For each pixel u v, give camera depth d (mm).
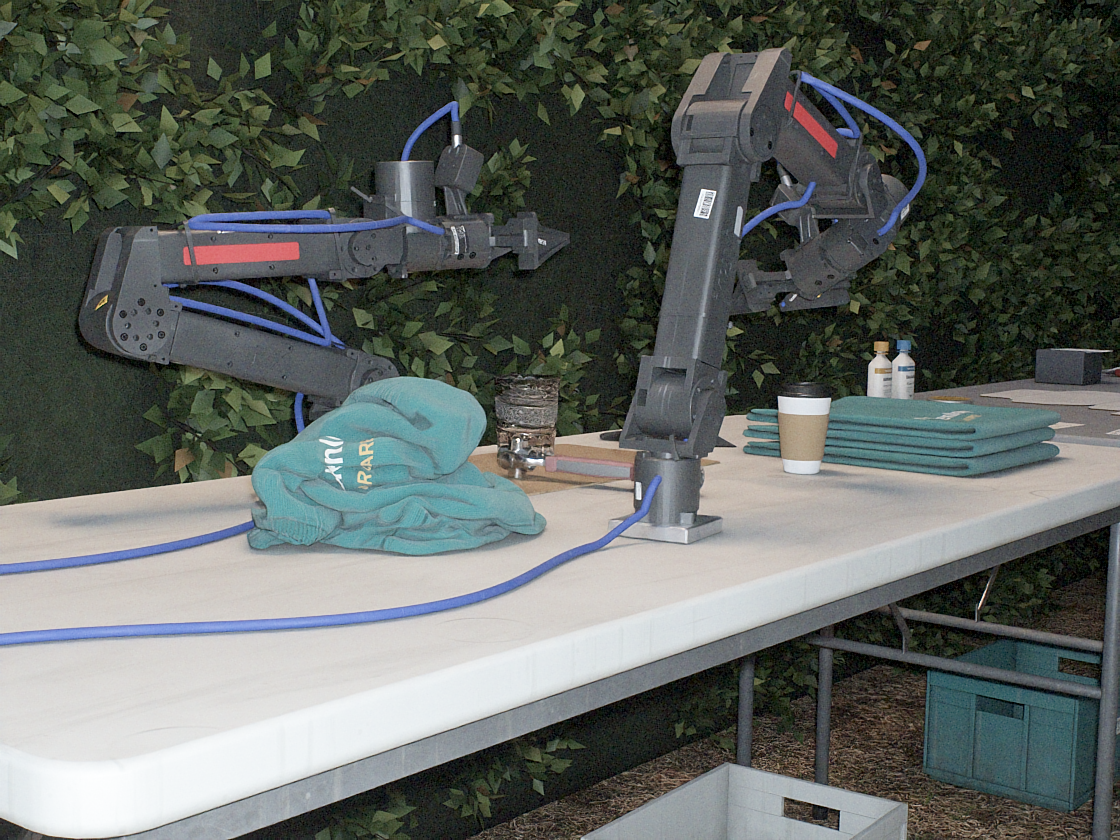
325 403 1587
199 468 1944
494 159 2363
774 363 3206
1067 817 2802
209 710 842
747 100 1422
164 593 1129
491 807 2594
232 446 2087
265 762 820
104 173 1859
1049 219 4314
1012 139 3930
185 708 845
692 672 1211
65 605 1085
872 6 3438
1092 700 2823
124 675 908
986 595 2558
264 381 1509
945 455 1867
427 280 2362
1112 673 2135
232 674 915
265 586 1160
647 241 2812
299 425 1567
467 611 1091
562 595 1150
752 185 3082
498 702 971
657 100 2618
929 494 1703
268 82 2086
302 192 2149
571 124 2610
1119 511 1994
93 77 1812
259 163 2085
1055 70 4058
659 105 2620
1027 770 2850
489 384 2439
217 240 1461
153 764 763
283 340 1515
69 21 1828
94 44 1731
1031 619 4383
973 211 3681
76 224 1739
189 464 1950
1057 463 2001
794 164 1579
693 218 1424
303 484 1307
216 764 794
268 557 1272
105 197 1735
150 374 1972
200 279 1457
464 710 945
